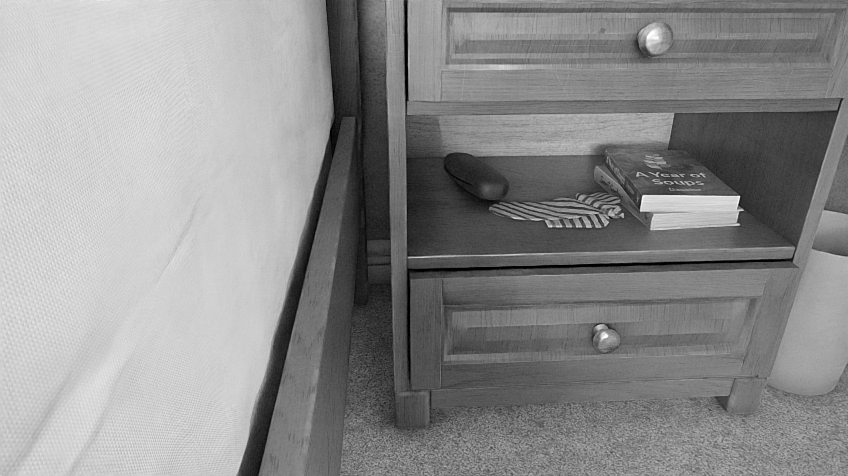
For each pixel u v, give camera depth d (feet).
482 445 2.737
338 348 1.786
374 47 3.423
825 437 2.797
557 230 2.658
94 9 0.588
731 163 2.992
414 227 2.676
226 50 1.007
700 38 2.064
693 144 3.358
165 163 0.712
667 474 2.593
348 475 2.575
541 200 2.974
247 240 1.102
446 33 2.003
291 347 1.377
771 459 2.674
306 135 1.961
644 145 3.646
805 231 2.493
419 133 3.515
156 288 0.673
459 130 3.524
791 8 2.045
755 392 2.861
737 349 2.673
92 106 0.540
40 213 0.456
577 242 2.551
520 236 2.600
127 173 0.608
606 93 2.121
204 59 0.880
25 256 0.434
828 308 2.796
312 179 2.092
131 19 0.661
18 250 0.426
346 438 2.769
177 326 0.732
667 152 3.177
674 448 2.729
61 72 0.505
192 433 0.786
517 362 2.610
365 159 3.707
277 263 1.384
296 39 1.807
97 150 0.547
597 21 2.031
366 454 2.683
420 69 2.039
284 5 1.612
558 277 2.437
